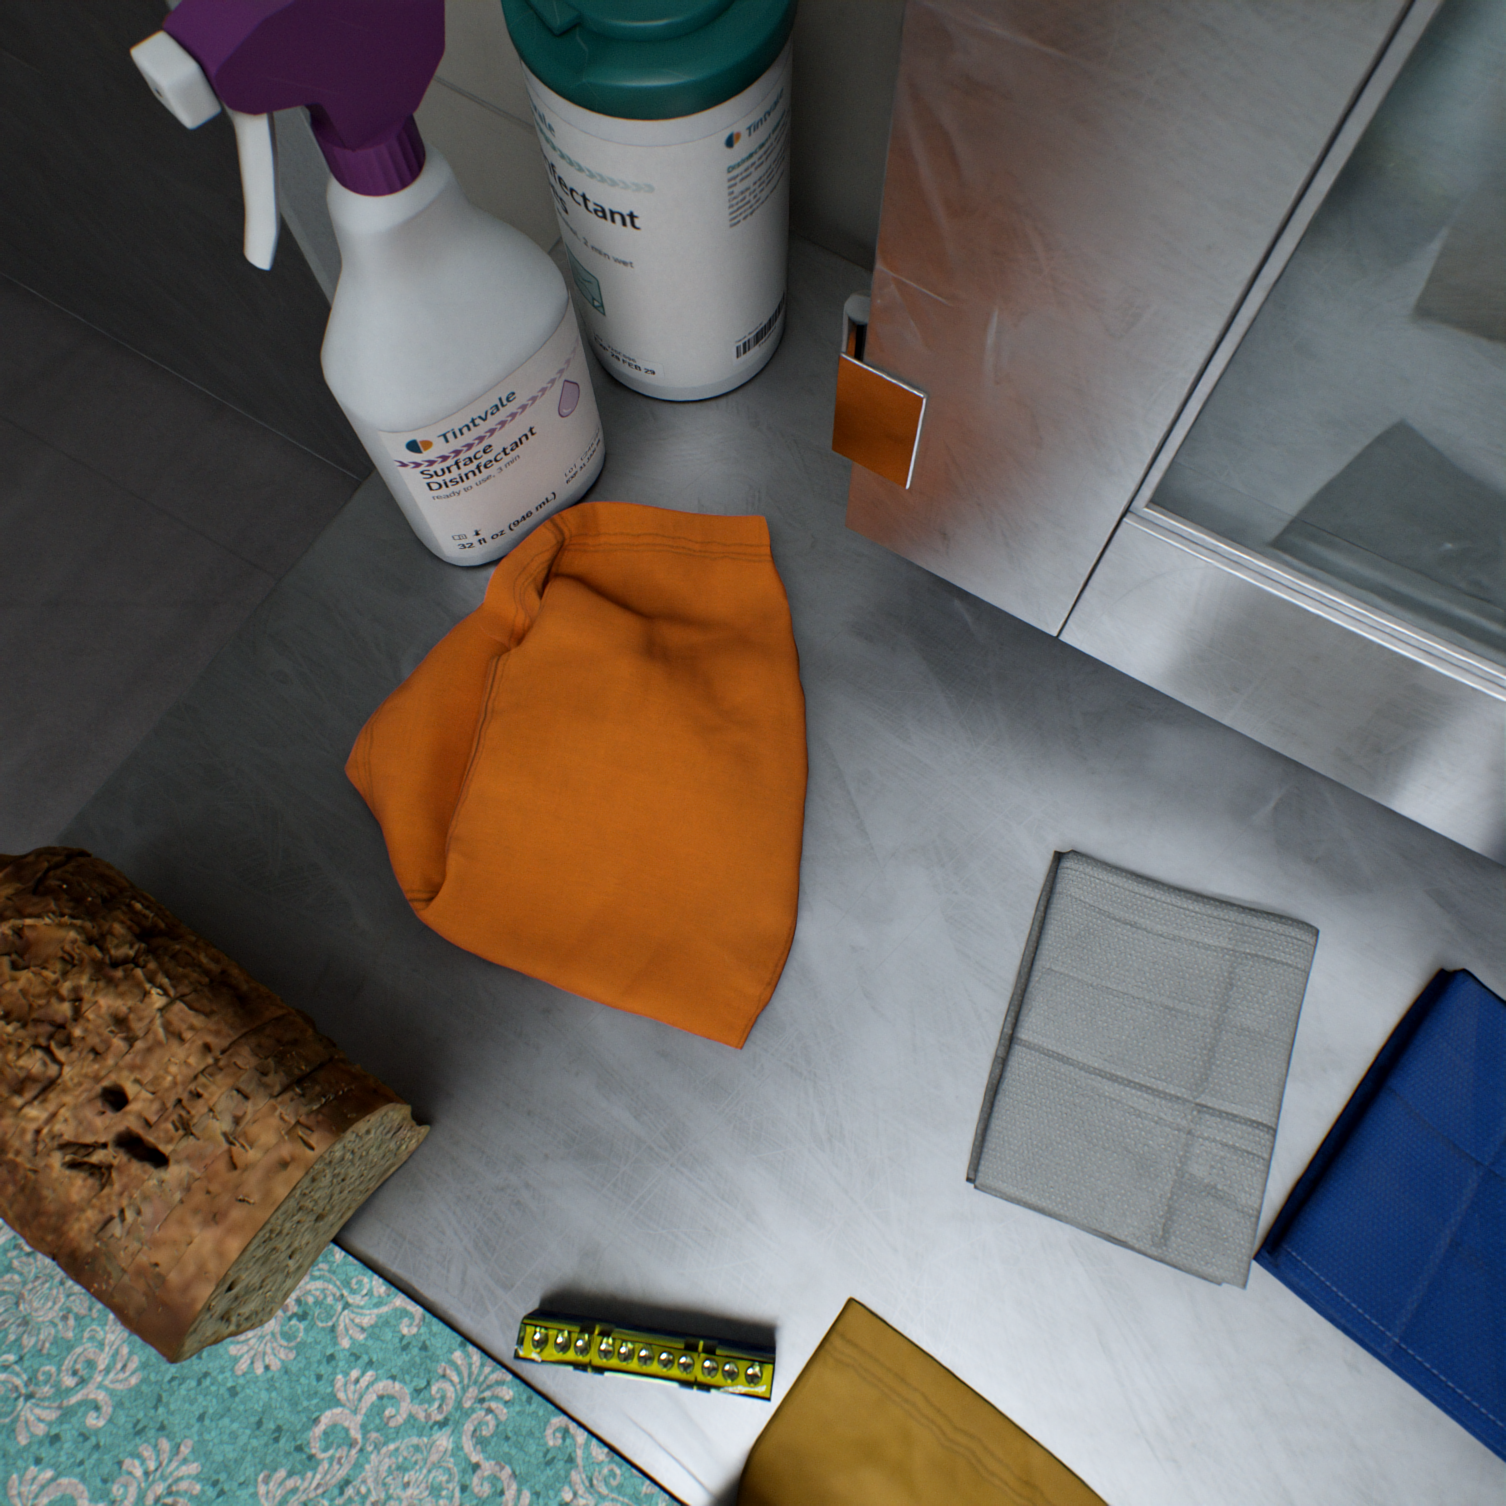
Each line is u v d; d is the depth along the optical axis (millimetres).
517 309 498
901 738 585
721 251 550
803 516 625
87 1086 439
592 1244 518
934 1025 543
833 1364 500
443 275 470
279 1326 509
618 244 544
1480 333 529
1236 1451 492
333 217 443
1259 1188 508
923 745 584
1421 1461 491
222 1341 508
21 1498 495
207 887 570
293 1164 435
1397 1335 495
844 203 688
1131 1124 523
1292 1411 496
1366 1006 543
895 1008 545
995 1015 544
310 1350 506
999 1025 542
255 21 362
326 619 612
